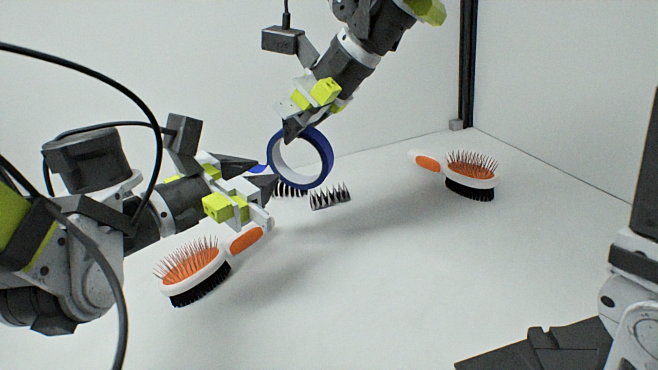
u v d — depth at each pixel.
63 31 0.696
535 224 0.585
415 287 0.510
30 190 0.233
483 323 0.441
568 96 0.652
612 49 0.553
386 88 0.901
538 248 0.536
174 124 0.384
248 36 0.774
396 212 0.682
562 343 0.356
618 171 0.595
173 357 0.476
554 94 0.681
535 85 0.722
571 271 0.489
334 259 0.592
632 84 0.538
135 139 0.817
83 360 0.498
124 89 0.226
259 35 0.778
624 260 0.212
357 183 0.809
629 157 0.571
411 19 0.360
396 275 0.536
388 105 0.923
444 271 0.527
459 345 0.421
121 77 0.754
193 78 0.787
